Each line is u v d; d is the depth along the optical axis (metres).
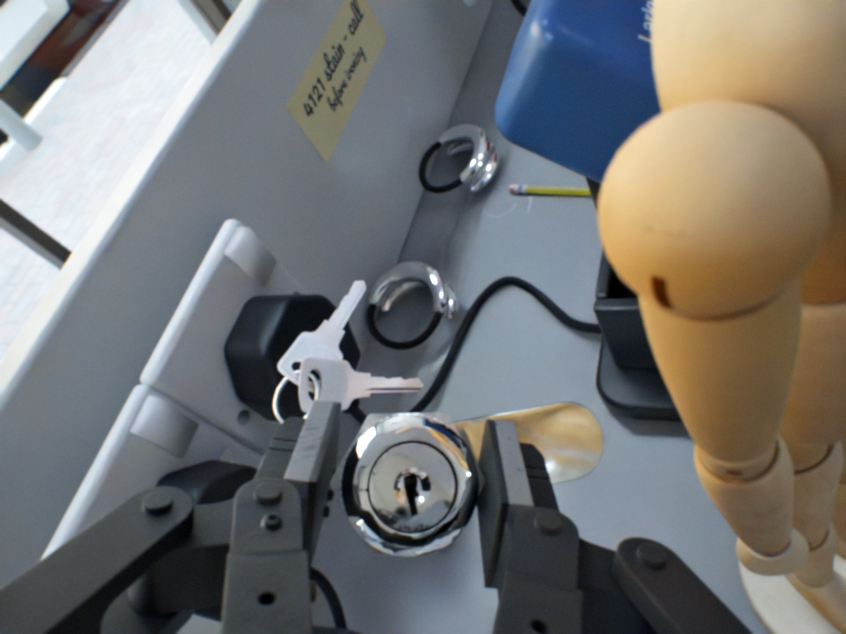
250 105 0.301
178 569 0.111
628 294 0.255
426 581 0.290
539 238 0.376
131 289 0.247
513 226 0.390
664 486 0.268
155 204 0.257
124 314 0.245
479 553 0.287
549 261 0.363
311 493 0.127
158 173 0.258
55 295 0.230
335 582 0.309
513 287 0.364
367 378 0.174
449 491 0.141
